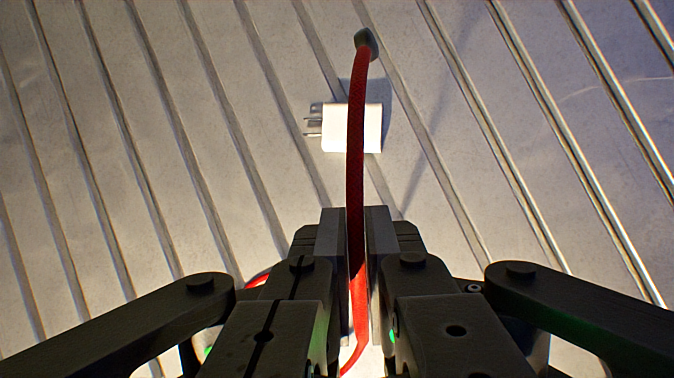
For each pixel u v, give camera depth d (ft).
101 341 0.217
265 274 1.204
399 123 1.197
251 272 1.225
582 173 1.145
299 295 0.249
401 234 0.371
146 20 1.357
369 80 1.223
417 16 1.217
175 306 0.245
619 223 1.085
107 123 1.345
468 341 0.172
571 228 1.101
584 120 1.120
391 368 0.282
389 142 1.197
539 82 1.156
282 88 1.264
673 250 1.059
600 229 1.089
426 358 0.164
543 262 1.104
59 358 0.205
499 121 1.154
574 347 1.074
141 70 1.343
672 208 1.069
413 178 1.177
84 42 1.386
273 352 0.173
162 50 1.338
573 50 1.141
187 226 1.270
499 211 1.133
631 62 1.115
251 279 1.223
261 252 1.226
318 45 1.299
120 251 1.340
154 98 1.327
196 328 0.244
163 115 1.316
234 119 1.320
